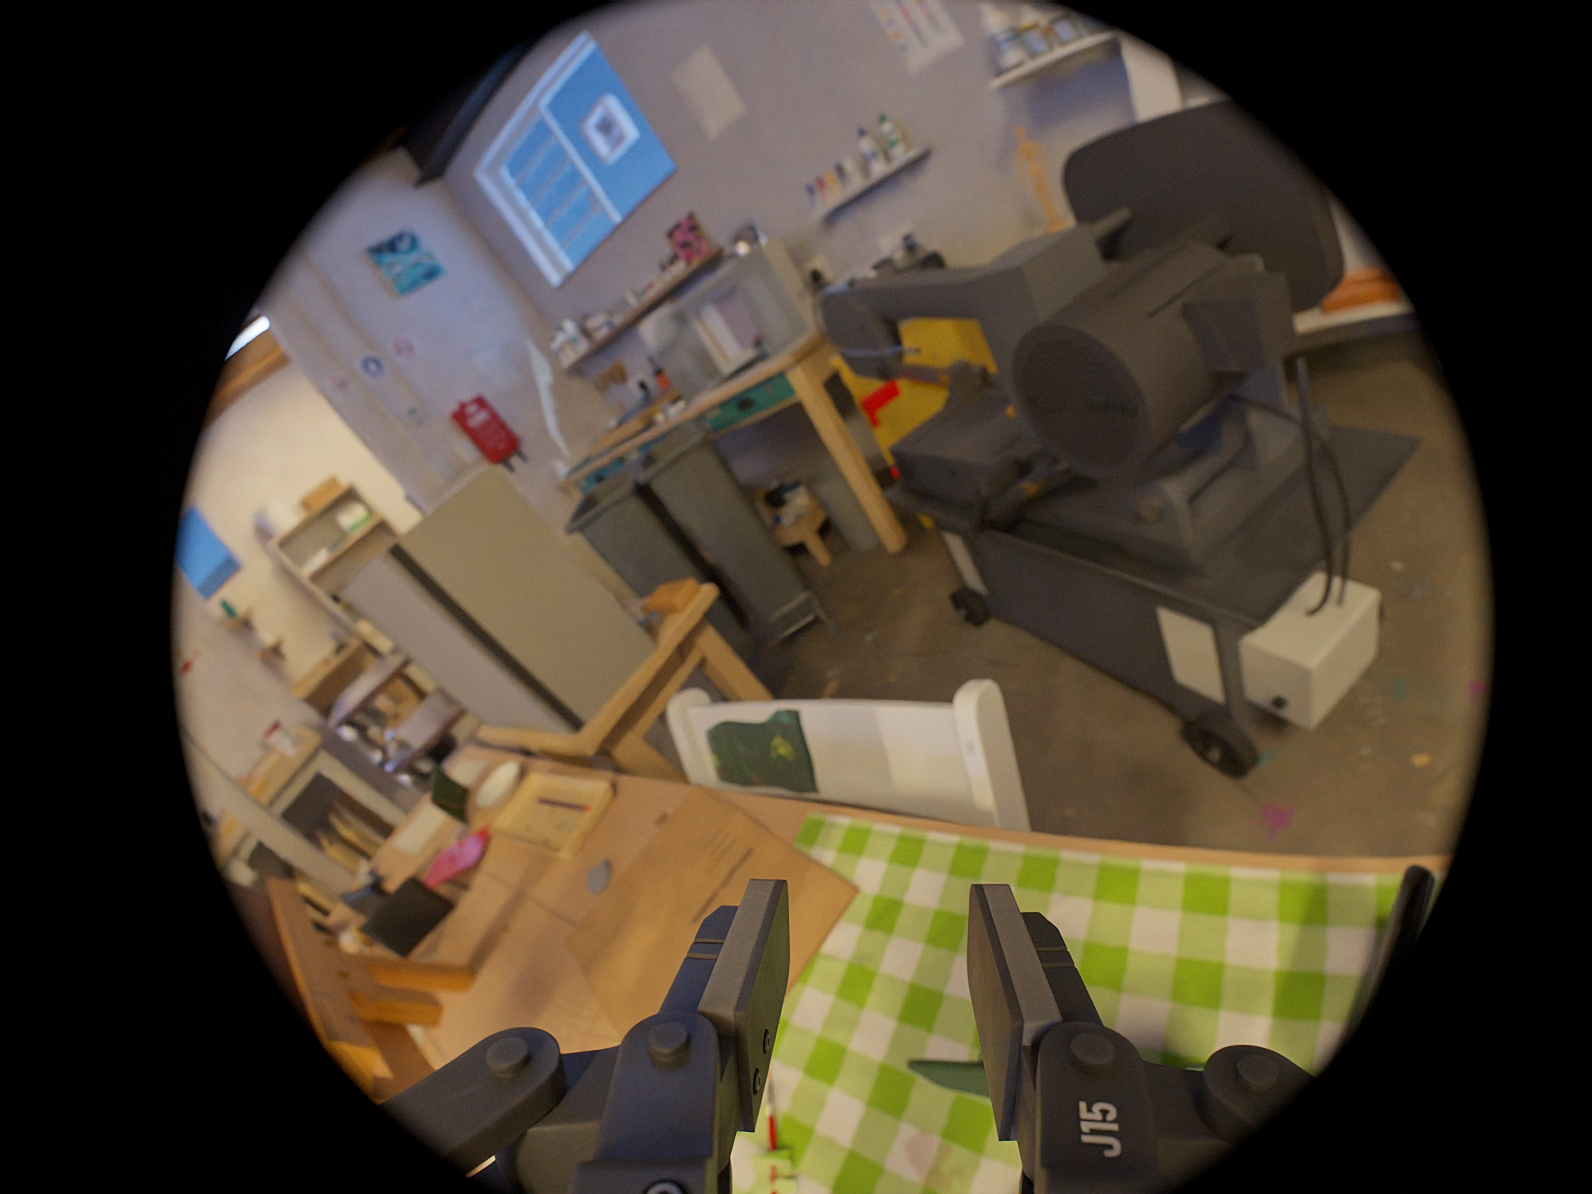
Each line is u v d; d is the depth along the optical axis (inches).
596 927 22.25
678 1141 2.03
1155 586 34.01
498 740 45.11
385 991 16.45
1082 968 12.88
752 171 83.50
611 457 106.27
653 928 20.48
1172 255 22.84
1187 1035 10.70
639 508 71.02
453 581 31.17
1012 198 72.86
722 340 92.98
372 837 72.33
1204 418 29.72
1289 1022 9.75
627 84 79.16
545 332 121.95
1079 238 27.30
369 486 173.79
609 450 111.12
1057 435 27.31
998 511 42.48
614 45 74.43
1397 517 48.62
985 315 31.40
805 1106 13.51
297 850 36.30
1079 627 51.20
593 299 113.25
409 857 36.89
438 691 79.62
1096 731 51.08
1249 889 12.13
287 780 64.21
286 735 64.49
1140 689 51.81
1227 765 41.22
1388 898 10.18
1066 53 47.59
